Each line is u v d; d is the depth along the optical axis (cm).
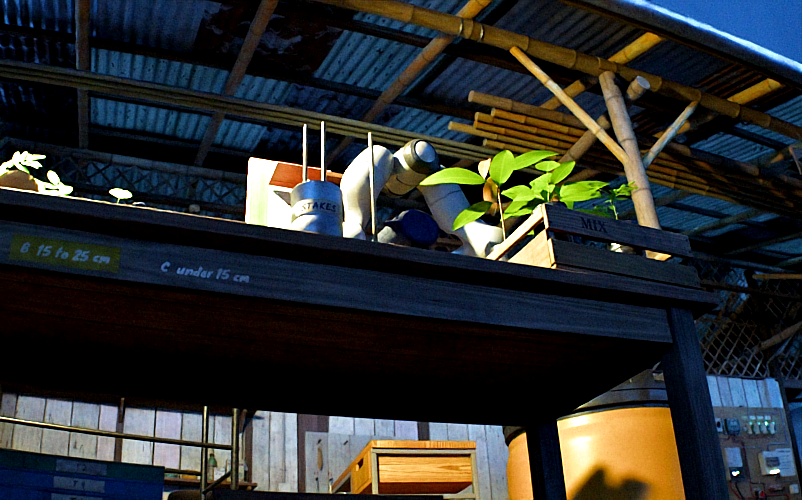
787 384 713.1
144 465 127.8
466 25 349.1
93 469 123.8
